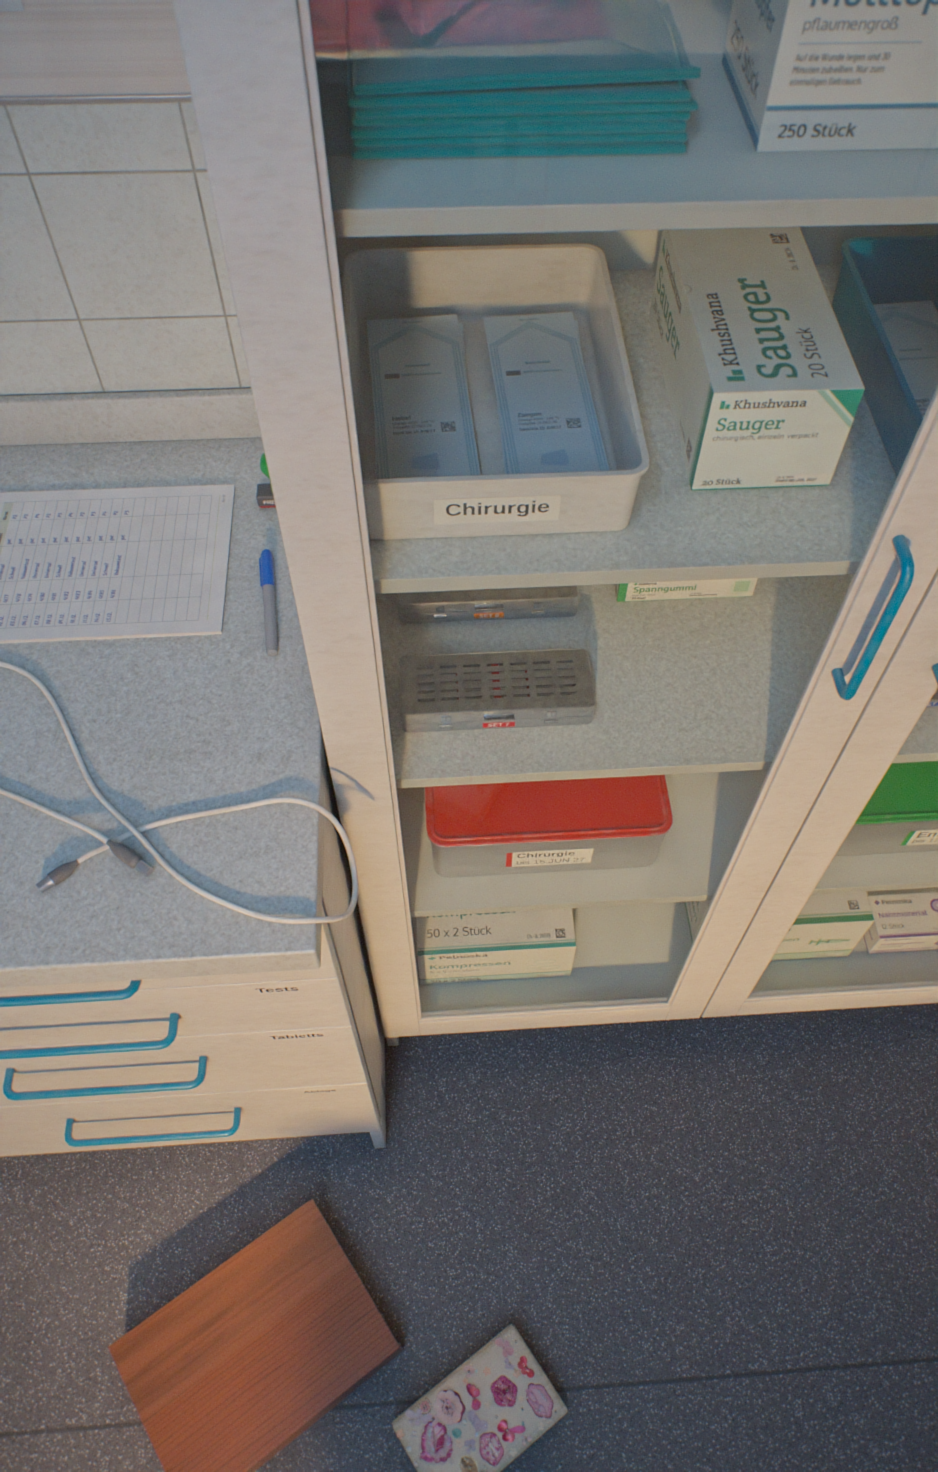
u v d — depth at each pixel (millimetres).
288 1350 1433
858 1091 1715
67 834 935
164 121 942
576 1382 1486
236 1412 1393
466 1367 1443
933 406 693
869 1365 1503
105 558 1111
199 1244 1576
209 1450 1369
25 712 1007
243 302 593
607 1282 1556
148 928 888
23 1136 1461
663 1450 1444
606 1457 1438
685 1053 1745
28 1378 1479
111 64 904
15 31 879
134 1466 1425
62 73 907
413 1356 1501
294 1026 1169
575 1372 1493
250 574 1108
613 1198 1620
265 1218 1597
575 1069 1728
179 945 880
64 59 899
